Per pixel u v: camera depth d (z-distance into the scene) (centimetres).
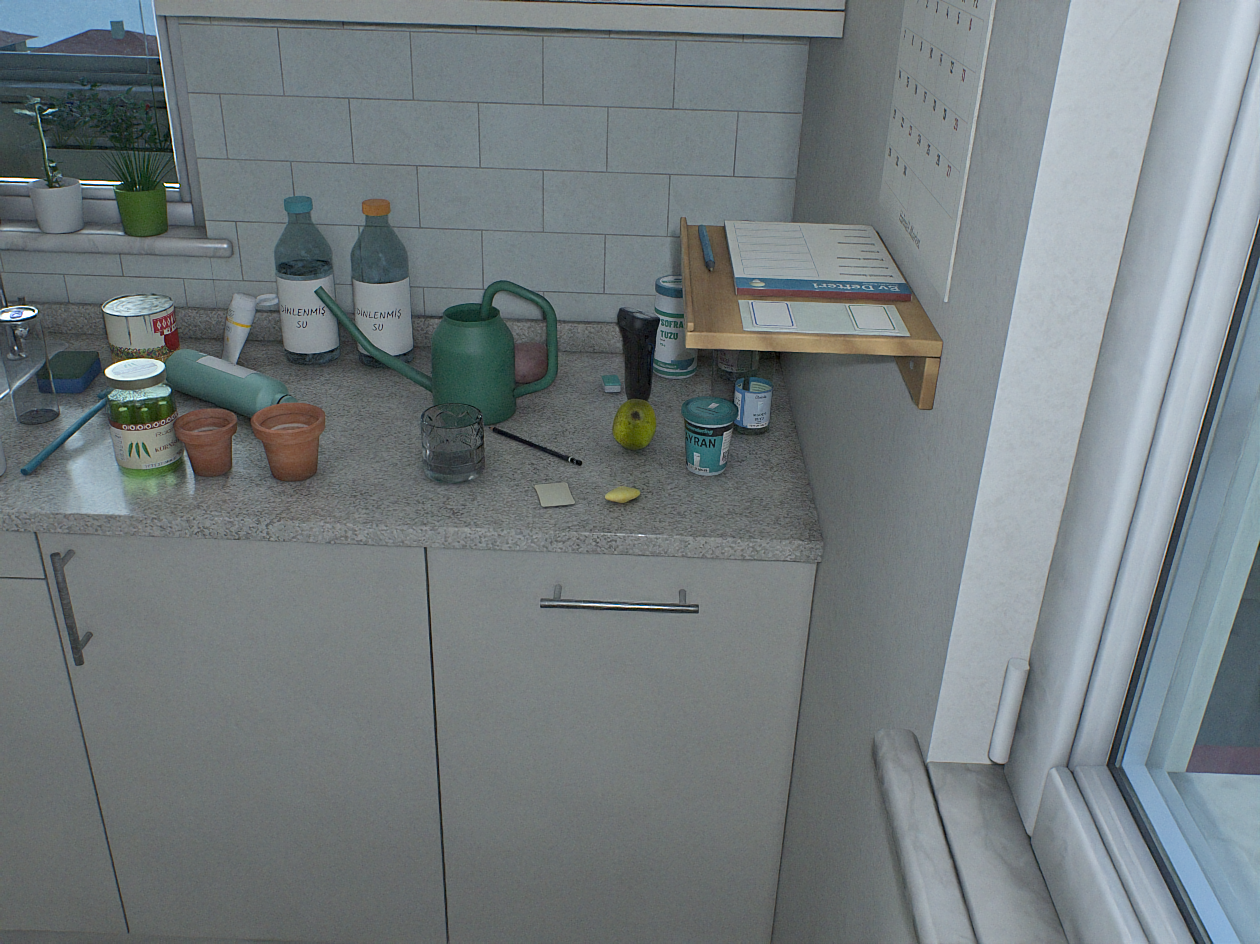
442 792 167.9
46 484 151.2
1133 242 67.6
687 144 182.4
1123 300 68.7
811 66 172.6
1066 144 69.6
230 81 180.0
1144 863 69.7
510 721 161.7
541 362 182.1
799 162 182.2
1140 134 69.2
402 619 154.4
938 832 84.1
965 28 86.5
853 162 134.1
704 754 163.4
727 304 97.0
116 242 191.0
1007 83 77.1
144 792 169.5
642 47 176.1
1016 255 73.9
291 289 181.9
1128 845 71.0
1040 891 79.5
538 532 144.2
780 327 92.0
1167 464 67.5
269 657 157.8
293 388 180.6
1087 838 72.2
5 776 168.9
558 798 167.8
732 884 174.6
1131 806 73.8
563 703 160.0
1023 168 73.2
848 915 120.4
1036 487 80.0
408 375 173.7
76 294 196.6
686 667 156.6
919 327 93.4
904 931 96.4
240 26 176.3
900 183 106.8
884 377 112.6
